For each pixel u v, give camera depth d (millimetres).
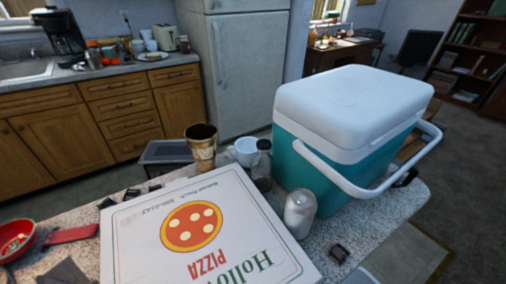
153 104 1741
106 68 1451
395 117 418
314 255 467
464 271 1279
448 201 1691
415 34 2899
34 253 465
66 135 1519
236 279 389
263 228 470
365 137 374
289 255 424
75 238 484
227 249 433
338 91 474
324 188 472
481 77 2758
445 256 1346
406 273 1265
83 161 1677
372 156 464
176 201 526
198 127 615
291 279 390
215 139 575
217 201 527
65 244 482
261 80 2009
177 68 1695
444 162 2061
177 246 436
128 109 1655
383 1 3533
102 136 1675
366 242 492
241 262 413
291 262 414
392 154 586
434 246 1397
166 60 1610
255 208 512
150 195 540
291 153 522
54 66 1475
